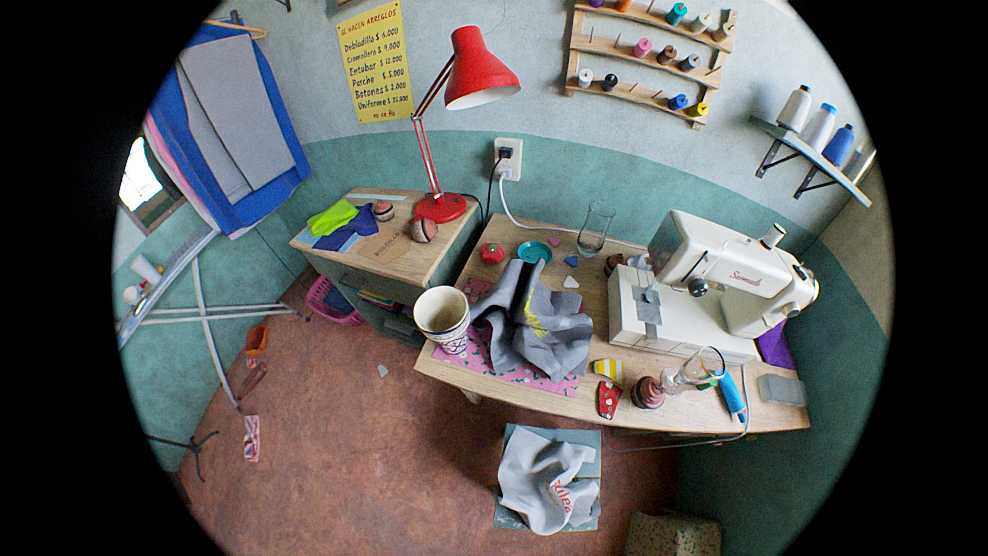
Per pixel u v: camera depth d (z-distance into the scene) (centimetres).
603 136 45.7
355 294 91.6
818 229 32.1
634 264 55.5
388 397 97.6
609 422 32.9
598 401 35.4
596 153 49.4
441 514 64.4
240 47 21.7
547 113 45.6
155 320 33.6
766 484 27.9
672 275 29.7
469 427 91.2
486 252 55.0
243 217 49.3
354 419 87.9
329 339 115.5
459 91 26.0
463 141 56.8
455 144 58.0
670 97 32.3
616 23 26.3
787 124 19.4
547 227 68.4
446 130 55.2
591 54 32.9
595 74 35.9
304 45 36.0
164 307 45.9
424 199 66.4
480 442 86.5
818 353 28.7
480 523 62.9
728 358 34.6
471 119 51.2
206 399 67.4
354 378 102.0
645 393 31.5
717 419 29.9
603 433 88.2
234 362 92.9
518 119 48.5
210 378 73.2
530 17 29.7
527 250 59.1
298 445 72.8
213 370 76.3
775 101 21.4
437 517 63.3
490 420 93.8
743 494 33.6
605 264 55.5
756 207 40.5
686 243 25.4
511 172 56.4
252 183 45.1
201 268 69.2
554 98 42.4
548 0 26.1
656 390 30.7
